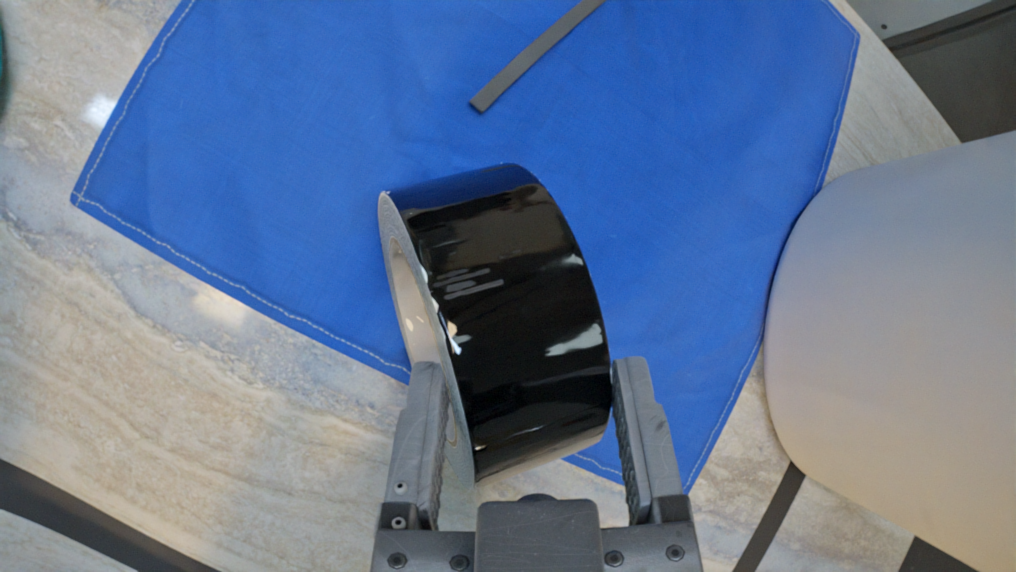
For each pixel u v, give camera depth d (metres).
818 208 0.320
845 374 0.257
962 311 0.190
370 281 0.272
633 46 0.309
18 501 0.219
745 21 0.333
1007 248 0.177
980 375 0.177
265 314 0.258
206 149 0.247
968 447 0.181
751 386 0.340
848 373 0.255
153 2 0.235
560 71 0.296
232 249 0.252
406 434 0.165
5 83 0.214
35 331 0.223
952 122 1.567
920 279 0.217
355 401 0.272
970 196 0.206
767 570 0.356
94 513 0.231
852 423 0.254
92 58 0.227
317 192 0.263
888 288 0.236
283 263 0.260
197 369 0.249
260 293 0.257
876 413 0.235
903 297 0.225
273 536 0.260
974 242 0.193
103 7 0.227
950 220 0.211
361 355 0.271
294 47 0.257
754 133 0.335
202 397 0.250
